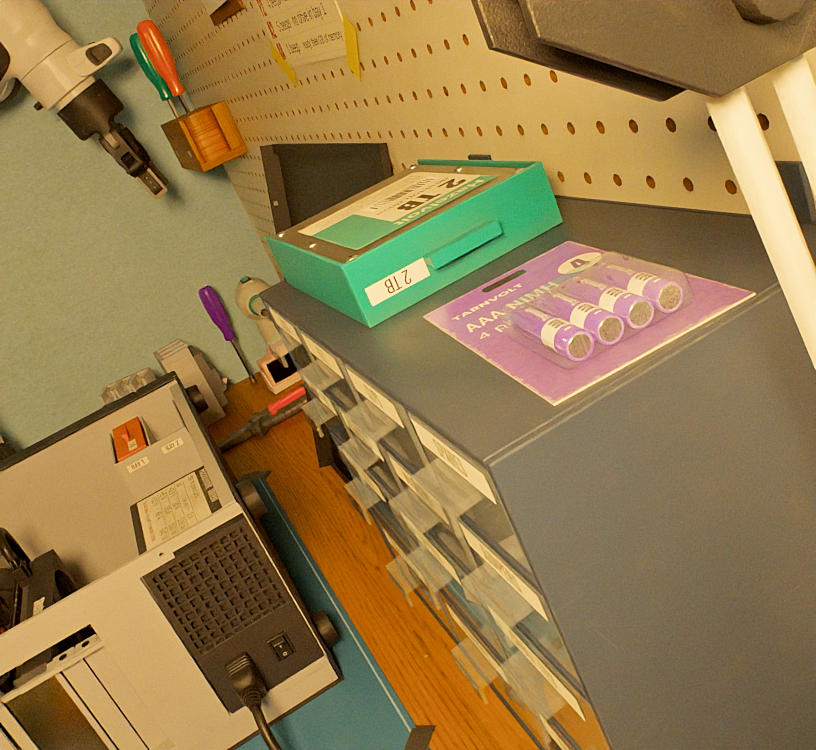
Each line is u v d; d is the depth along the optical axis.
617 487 0.266
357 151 0.717
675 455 0.271
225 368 1.582
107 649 0.674
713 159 0.339
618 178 0.410
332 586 0.878
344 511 1.002
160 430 1.016
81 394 1.502
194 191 1.493
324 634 0.750
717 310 0.273
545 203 0.412
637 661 0.285
